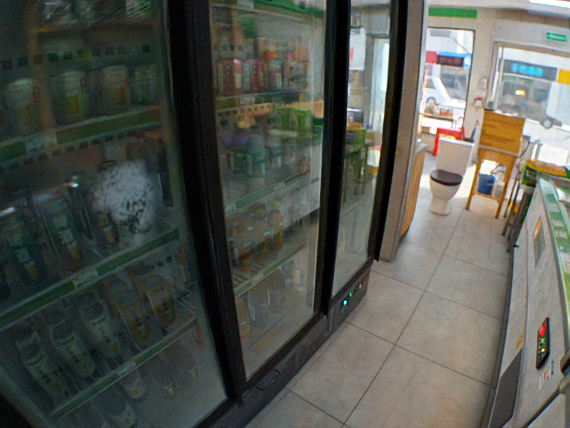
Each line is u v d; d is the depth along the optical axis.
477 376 1.398
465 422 1.176
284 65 1.118
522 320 1.293
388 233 2.307
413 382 1.418
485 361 1.477
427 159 5.187
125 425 0.859
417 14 1.543
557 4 2.705
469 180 4.232
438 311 1.874
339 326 1.807
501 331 1.660
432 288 2.087
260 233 1.153
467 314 1.826
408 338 1.690
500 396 1.084
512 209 2.587
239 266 1.136
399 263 2.380
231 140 1.037
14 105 0.435
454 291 2.042
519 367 1.030
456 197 3.618
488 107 2.744
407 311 1.895
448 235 2.765
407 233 2.809
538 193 1.886
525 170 2.120
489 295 1.974
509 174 2.823
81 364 0.678
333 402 1.351
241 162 1.059
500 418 0.946
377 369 1.511
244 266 1.132
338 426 1.235
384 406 1.311
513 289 1.806
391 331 1.750
